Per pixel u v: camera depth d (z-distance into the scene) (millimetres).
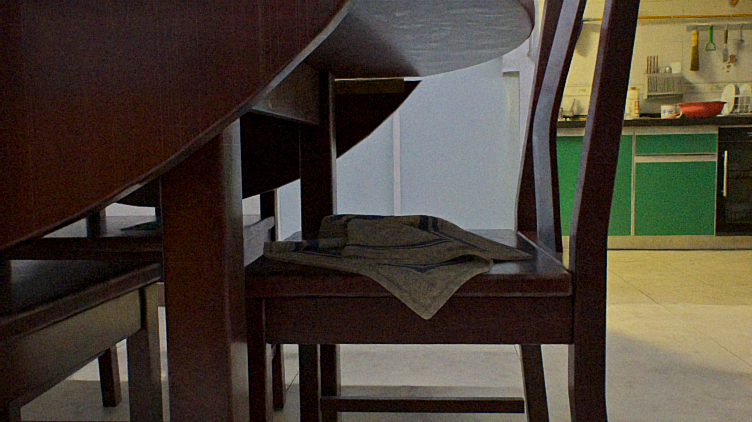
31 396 1238
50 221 506
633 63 4236
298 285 731
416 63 1139
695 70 4155
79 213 504
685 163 3758
